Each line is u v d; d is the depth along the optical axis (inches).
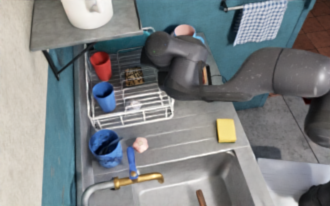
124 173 40.38
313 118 23.73
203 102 46.82
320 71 22.70
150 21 52.93
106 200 38.31
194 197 48.25
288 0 52.02
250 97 27.26
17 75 22.23
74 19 26.10
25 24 26.11
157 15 52.11
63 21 27.64
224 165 46.13
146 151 42.20
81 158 35.14
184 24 55.05
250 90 26.51
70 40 26.06
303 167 46.36
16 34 23.52
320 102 24.21
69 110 36.88
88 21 26.00
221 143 42.47
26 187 20.28
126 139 43.40
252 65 25.81
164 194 48.73
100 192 38.96
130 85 47.93
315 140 24.37
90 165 39.51
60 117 32.13
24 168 20.51
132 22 27.16
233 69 69.66
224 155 43.03
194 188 49.12
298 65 23.45
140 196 48.70
